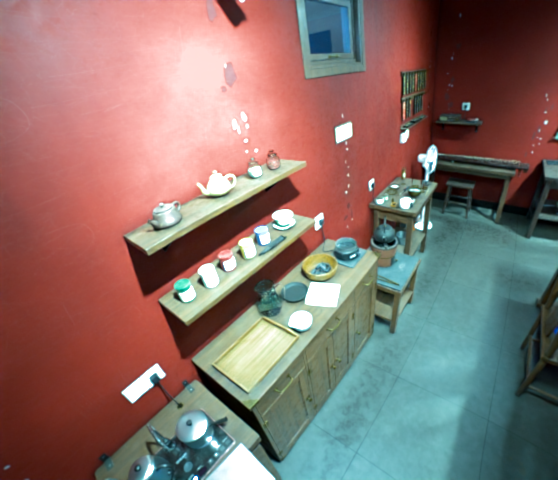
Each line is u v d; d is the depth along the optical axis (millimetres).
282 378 1153
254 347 1238
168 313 1078
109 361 916
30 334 709
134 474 826
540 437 1373
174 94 869
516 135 2901
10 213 619
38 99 605
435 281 2560
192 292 988
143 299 976
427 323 2171
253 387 1053
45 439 803
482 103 2961
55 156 661
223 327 1349
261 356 1191
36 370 740
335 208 1918
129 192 846
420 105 2913
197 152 1003
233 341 1289
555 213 2697
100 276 834
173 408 1149
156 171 900
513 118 2839
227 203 952
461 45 2797
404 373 1843
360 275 1561
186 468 929
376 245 2168
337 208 1940
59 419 821
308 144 1507
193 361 1219
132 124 794
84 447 908
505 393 1584
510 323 2005
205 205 965
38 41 581
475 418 1500
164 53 802
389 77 2114
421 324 2174
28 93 590
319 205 1749
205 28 878
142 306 979
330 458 1461
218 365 1176
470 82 2928
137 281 942
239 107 1091
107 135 748
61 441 842
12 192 612
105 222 809
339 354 1654
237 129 1116
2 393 692
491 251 2782
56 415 811
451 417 1531
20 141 600
